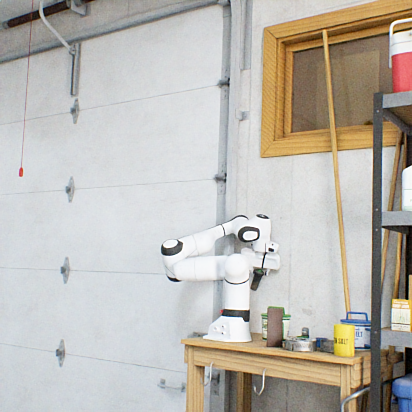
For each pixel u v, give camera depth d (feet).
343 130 9.677
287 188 9.939
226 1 10.633
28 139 13.744
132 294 11.436
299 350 7.621
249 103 10.547
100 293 11.927
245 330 8.564
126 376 11.324
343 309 9.168
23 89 14.043
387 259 8.854
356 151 9.305
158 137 11.459
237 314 8.542
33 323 13.005
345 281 8.915
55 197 12.998
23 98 14.008
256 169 10.325
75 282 12.370
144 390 11.037
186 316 10.650
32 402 12.766
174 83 11.365
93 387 11.786
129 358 11.326
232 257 8.451
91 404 11.770
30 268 13.238
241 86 10.683
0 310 13.706
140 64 11.932
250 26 10.686
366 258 9.040
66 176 12.862
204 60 11.003
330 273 9.349
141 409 11.032
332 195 9.463
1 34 15.082
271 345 8.022
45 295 12.867
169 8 11.438
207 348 8.384
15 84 14.242
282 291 9.800
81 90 12.867
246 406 9.672
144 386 11.047
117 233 11.823
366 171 9.179
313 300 9.468
